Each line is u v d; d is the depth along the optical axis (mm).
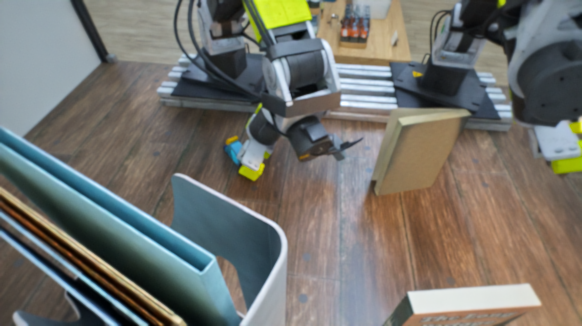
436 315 255
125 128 660
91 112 695
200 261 123
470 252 475
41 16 658
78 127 661
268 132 467
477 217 519
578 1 253
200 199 198
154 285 205
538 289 439
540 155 359
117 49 2407
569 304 426
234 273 448
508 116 639
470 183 568
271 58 356
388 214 520
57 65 706
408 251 475
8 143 174
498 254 474
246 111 701
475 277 449
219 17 556
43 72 673
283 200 537
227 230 208
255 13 371
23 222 159
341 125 676
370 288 436
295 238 487
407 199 542
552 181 574
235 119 686
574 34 269
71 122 671
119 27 2666
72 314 409
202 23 604
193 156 607
